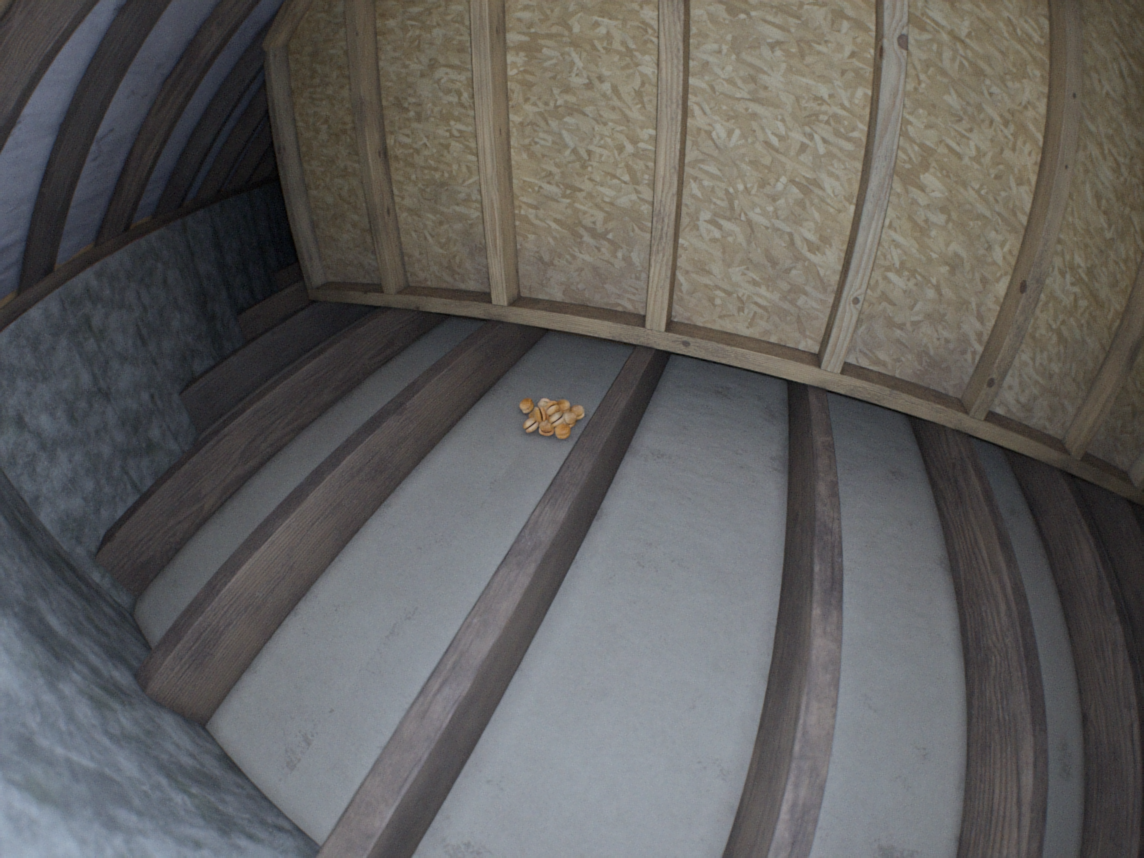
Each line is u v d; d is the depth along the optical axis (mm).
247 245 1408
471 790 412
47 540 310
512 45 659
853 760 395
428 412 867
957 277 592
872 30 386
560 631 597
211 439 720
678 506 782
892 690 462
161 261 782
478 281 1098
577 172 816
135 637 438
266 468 866
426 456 897
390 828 278
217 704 432
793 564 601
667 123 625
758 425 963
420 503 794
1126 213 239
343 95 841
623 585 657
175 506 644
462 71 728
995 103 337
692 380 1112
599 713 499
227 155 1162
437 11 630
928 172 507
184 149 837
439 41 686
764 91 564
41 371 350
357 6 593
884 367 787
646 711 498
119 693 243
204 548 673
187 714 373
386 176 957
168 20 306
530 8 589
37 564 234
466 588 654
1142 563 344
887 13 318
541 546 542
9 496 232
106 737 155
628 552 706
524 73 698
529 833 370
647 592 646
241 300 1351
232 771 340
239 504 775
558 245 947
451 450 911
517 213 931
